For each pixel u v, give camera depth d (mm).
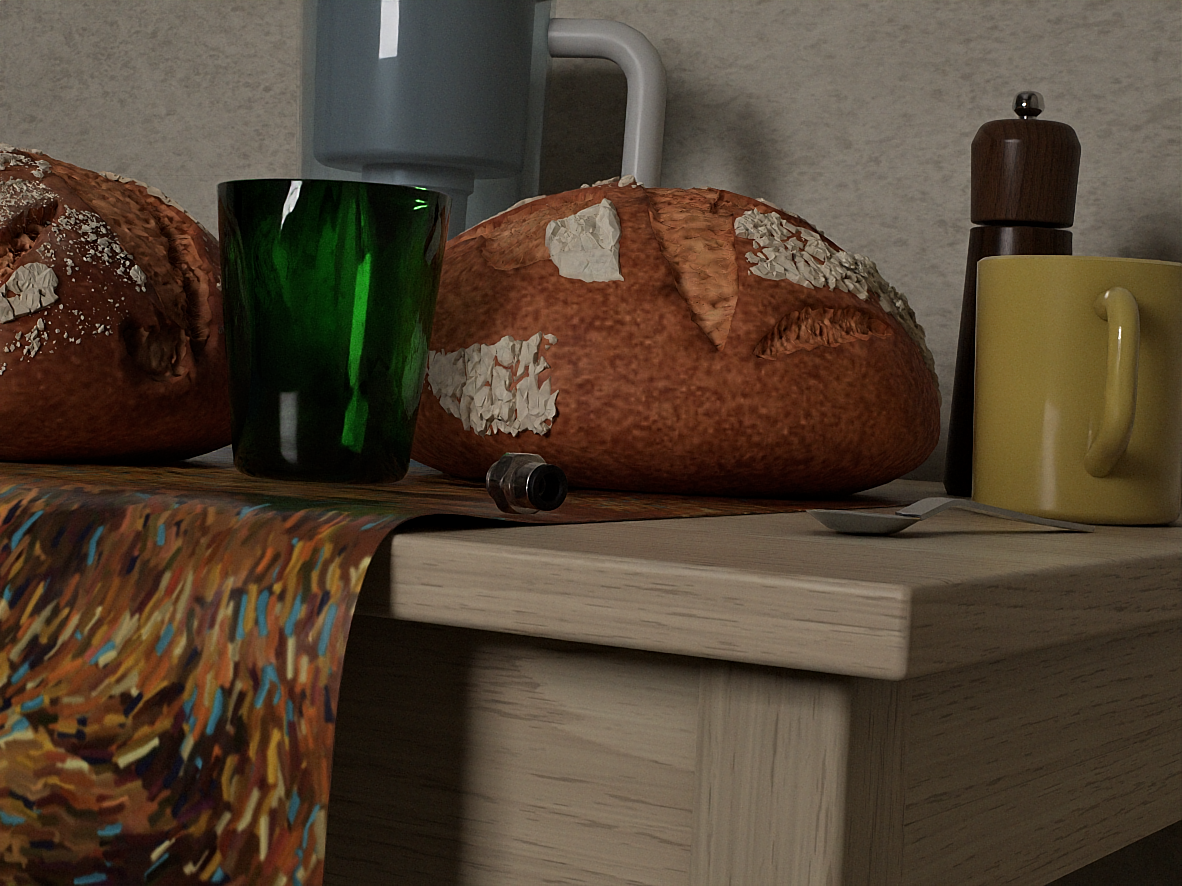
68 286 802
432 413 827
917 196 1163
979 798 637
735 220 853
